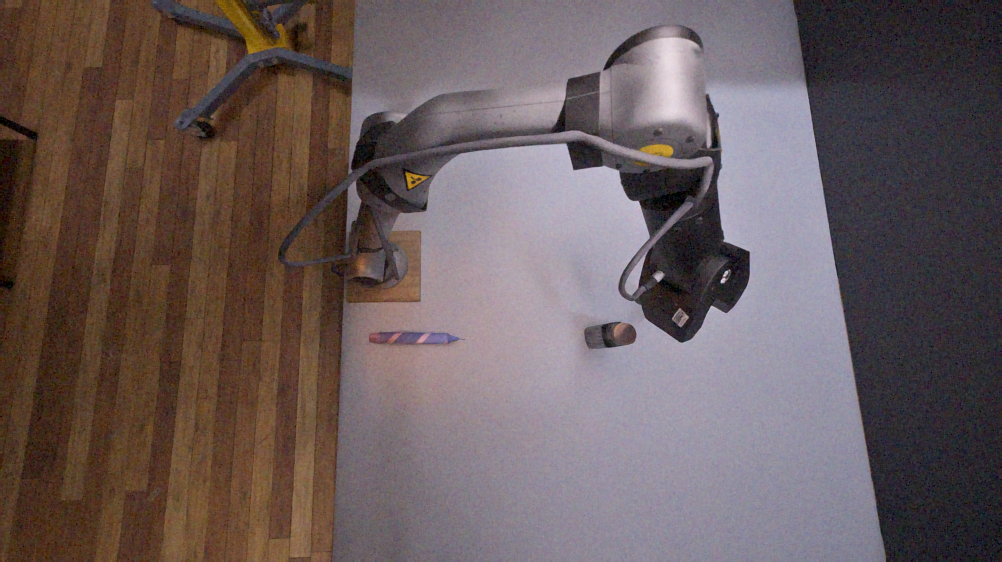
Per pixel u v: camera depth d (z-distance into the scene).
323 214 1.576
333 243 1.557
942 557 0.607
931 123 0.610
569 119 0.230
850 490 0.710
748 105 0.832
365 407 0.731
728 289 0.414
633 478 0.712
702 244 0.338
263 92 1.662
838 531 0.699
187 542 1.382
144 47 1.694
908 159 0.643
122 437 1.438
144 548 1.379
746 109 0.830
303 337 1.497
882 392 0.691
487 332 0.754
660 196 0.326
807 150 0.816
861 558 0.692
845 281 0.757
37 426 1.444
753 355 0.748
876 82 0.693
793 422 0.728
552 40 0.856
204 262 1.543
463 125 0.251
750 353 0.748
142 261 1.544
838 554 0.693
